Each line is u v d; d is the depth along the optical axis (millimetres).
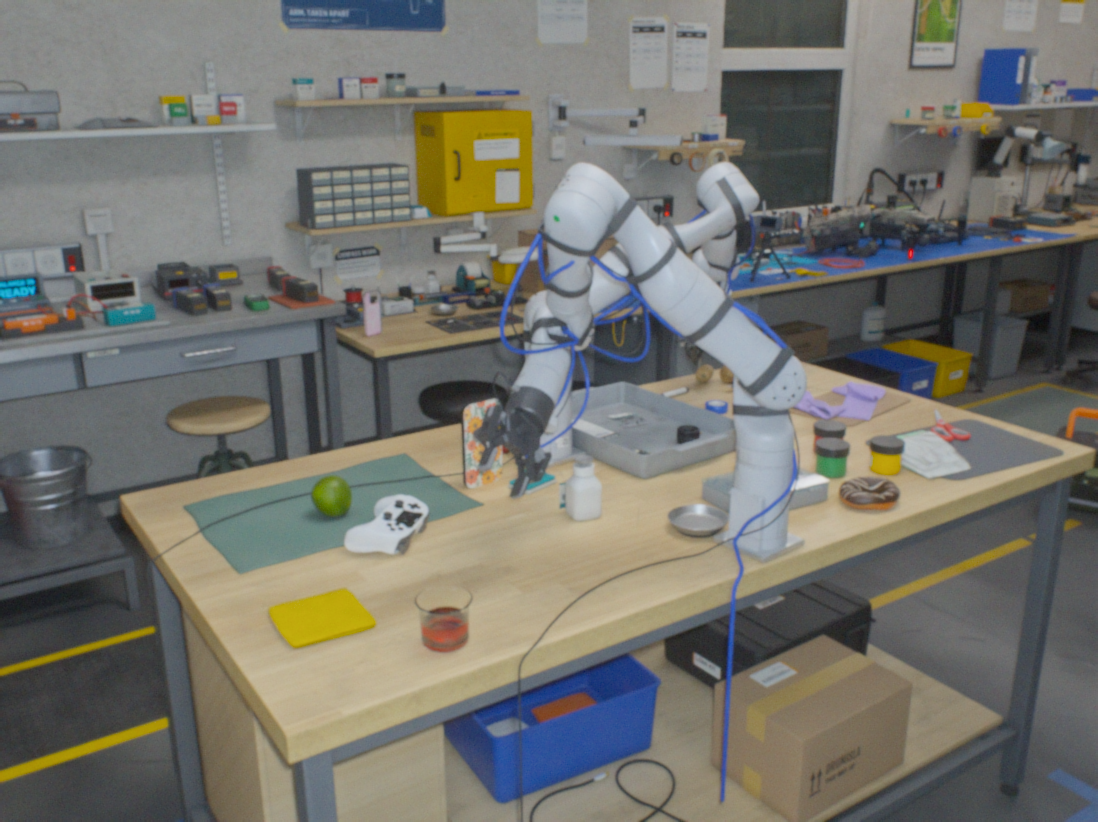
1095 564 3548
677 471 2074
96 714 2763
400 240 4188
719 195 1990
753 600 1738
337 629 1485
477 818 2083
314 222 3707
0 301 3170
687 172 4912
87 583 3475
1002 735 2359
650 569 1672
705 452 2114
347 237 4061
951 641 3084
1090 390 5423
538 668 1461
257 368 3997
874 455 2046
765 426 1671
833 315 5741
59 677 2933
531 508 1906
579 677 2507
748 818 2077
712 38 4790
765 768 2092
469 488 1999
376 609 1556
